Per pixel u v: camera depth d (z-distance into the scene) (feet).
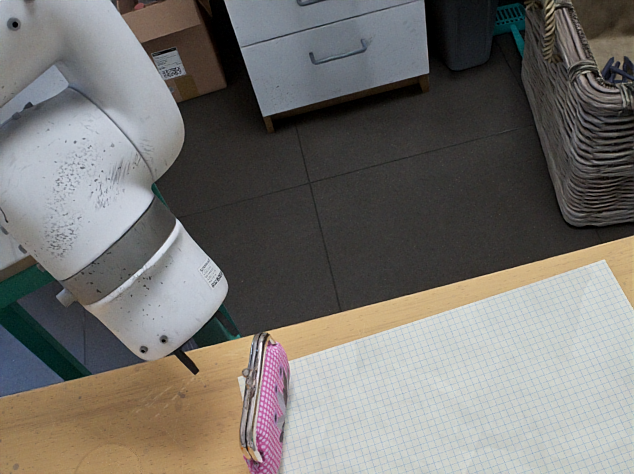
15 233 1.277
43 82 2.393
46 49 1.158
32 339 3.866
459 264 5.241
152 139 1.311
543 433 1.560
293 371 1.760
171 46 6.241
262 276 5.505
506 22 6.570
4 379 5.417
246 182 6.062
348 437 1.641
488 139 5.837
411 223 5.520
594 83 4.127
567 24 4.453
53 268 1.308
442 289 1.811
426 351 1.723
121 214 1.287
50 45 1.159
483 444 1.573
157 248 1.322
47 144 1.224
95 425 1.779
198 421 1.735
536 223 5.310
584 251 1.794
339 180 5.887
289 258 5.551
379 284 5.274
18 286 2.056
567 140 4.806
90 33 1.175
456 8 5.661
